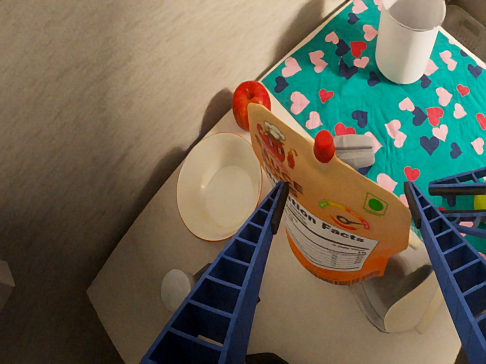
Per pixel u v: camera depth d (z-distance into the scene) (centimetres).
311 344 33.9
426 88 64.5
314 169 11.4
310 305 36.5
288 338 32.8
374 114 56.5
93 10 15.6
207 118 41.5
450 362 40.1
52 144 13.1
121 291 22.3
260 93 42.4
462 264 10.7
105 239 23.4
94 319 20.8
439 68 68.7
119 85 21.9
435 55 70.2
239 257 7.9
